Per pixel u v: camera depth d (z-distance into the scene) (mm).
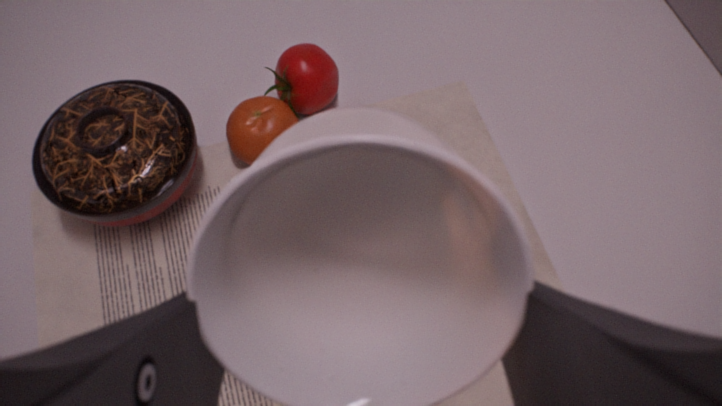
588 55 588
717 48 572
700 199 514
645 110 557
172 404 105
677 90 568
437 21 611
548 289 116
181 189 476
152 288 483
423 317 148
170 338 103
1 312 475
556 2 622
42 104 569
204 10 622
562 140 543
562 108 559
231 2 627
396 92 570
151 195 454
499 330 125
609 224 504
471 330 132
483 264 134
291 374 134
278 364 134
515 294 120
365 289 162
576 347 94
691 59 585
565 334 99
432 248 159
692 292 476
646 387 73
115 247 500
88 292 482
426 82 575
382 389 136
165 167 454
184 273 488
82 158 448
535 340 114
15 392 61
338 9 620
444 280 151
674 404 67
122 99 474
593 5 619
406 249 165
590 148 539
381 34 604
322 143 101
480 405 438
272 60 590
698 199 514
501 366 451
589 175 526
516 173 528
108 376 80
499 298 125
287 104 538
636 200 514
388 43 598
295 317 148
